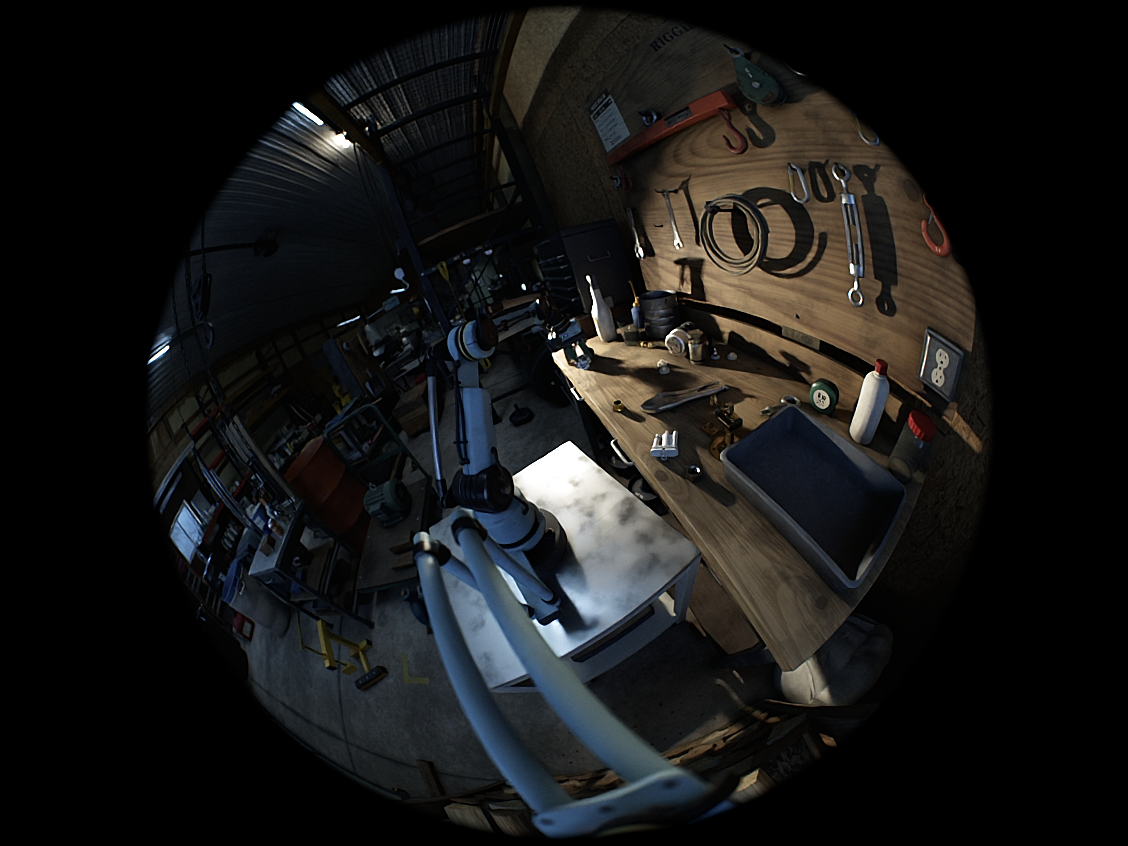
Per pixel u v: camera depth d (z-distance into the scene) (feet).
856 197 0.464
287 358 19.756
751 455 1.488
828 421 1.411
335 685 2.014
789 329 1.835
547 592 1.063
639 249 3.174
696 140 1.271
